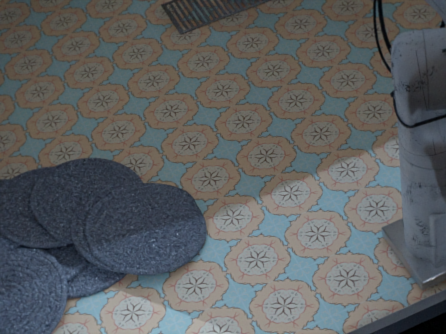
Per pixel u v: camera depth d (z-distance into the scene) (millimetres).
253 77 1634
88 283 1372
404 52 1061
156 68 1697
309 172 1458
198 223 1411
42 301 1346
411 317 1300
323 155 1478
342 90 1573
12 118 1671
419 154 1137
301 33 1695
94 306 1351
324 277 1317
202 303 1322
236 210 1430
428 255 1271
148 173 1516
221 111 1588
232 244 1386
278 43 1687
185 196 1446
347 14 1711
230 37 1722
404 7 1698
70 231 1396
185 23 1769
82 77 1716
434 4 1148
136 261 1354
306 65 1632
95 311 1344
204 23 1759
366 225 1368
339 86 1581
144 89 1662
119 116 1624
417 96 1070
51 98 1690
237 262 1361
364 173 1437
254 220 1410
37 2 1913
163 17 1800
